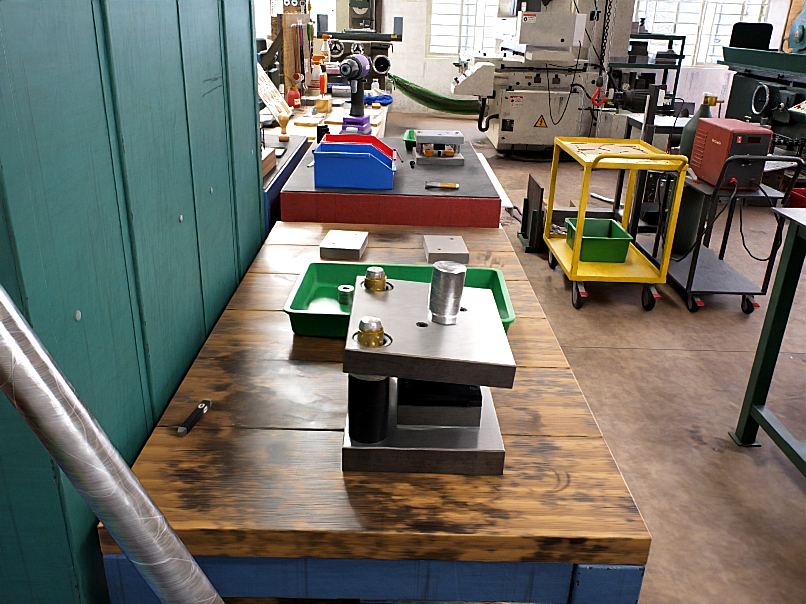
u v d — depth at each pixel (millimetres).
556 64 7017
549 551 579
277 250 1223
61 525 569
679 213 3893
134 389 714
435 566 589
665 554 1894
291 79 4217
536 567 590
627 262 3682
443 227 1391
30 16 492
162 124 776
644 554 581
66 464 218
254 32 1238
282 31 4117
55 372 214
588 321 3343
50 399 212
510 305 923
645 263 3678
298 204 1431
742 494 2149
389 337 625
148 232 738
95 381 619
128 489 228
